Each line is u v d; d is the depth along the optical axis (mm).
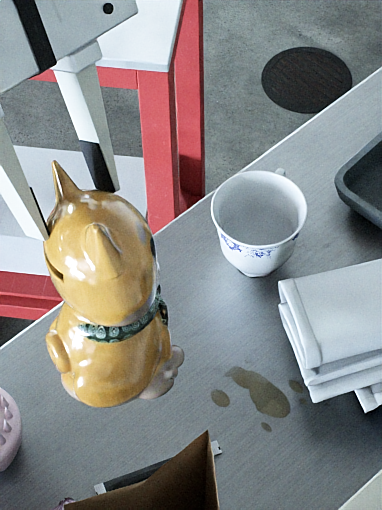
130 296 652
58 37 618
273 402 1042
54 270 665
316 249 1136
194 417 1036
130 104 2453
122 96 2466
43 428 1031
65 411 1040
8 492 998
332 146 1209
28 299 1934
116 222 649
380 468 1006
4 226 1879
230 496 993
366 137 1215
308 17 2592
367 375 985
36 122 2428
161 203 1645
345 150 1206
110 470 1008
